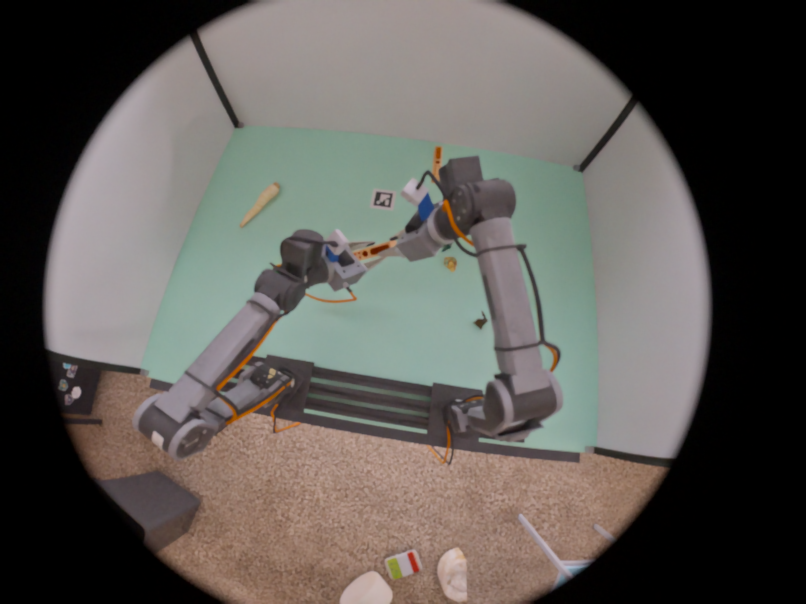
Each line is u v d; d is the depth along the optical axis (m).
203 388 0.391
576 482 1.419
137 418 0.354
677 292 0.563
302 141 1.066
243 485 1.438
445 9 0.614
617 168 0.814
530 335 0.357
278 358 0.798
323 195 0.992
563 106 0.808
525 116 0.878
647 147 0.667
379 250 0.765
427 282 0.897
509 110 0.871
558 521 1.363
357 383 0.783
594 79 0.686
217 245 0.942
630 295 0.725
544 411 0.354
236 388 0.559
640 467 1.419
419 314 0.868
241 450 1.490
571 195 0.990
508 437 0.401
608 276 0.828
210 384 0.399
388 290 0.891
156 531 1.016
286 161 1.038
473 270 0.907
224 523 1.379
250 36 0.739
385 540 1.361
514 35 0.641
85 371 1.449
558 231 0.947
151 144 0.723
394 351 0.837
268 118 1.056
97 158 0.561
